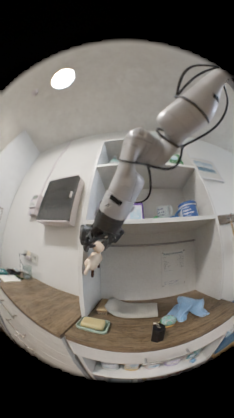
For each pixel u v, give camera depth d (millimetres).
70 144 1105
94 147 966
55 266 489
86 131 1073
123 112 850
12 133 542
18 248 532
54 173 850
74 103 622
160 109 763
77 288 434
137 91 558
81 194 696
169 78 298
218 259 271
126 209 217
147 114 861
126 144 160
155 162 181
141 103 717
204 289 295
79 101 615
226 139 806
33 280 388
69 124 902
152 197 637
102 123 988
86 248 280
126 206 213
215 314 102
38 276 446
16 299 114
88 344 74
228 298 255
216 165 785
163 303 320
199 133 946
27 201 740
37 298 221
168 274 438
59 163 918
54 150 1118
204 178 676
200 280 354
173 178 554
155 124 991
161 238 528
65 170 842
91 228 248
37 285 350
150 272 457
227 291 292
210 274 294
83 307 224
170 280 422
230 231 487
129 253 508
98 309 255
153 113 836
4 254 489
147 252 503
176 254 479
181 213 457
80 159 889
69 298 350
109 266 484
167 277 432
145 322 195
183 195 630
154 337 99
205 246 382
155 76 317
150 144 151
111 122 986
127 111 836
